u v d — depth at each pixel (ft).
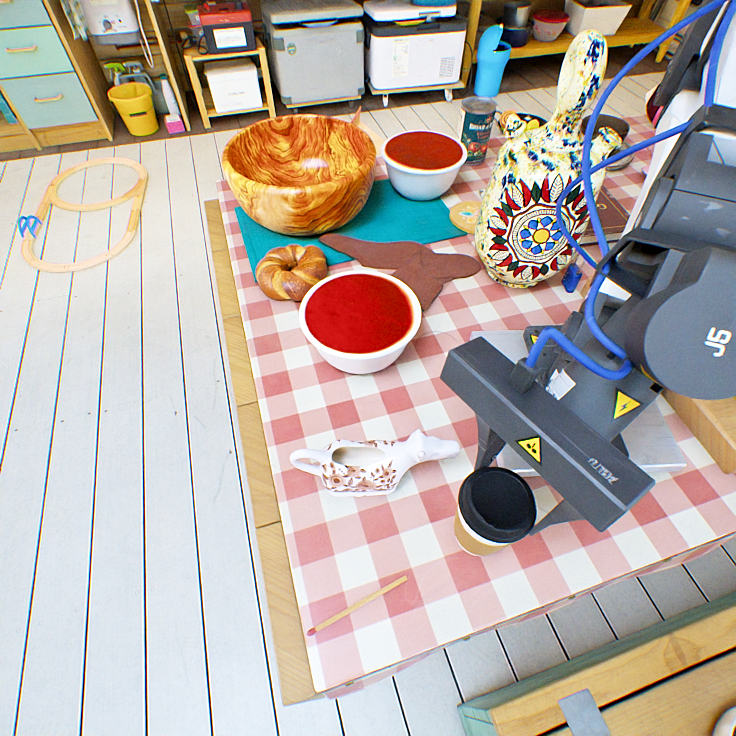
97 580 3.636
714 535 1.473
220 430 4.478
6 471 4.195
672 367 0.695
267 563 1.520
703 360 0.680
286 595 1.462
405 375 1.853
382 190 2.656
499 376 0.817
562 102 1.555
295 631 1.401
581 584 1.379
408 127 8.391
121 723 3.091
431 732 3.079
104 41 7.669
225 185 2.699
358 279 1.867
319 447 1.651
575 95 1.478
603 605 3.561
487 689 3.227
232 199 2.610
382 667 1.251
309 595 1.353
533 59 10.489
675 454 1.581
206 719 3.108
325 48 7.748
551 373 1.665
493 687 3.235
